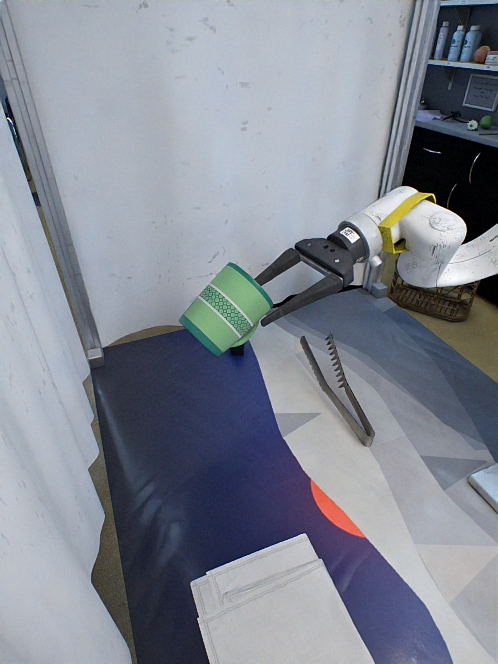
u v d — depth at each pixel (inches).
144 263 32.61
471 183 93.24
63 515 16.95
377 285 40.00
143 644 17.81
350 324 36.66
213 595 19.26
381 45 30.18
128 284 32.95
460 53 100.51
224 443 26.30
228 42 26.09
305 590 19.36
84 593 12.41
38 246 24.26
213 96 27.12
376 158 34.90
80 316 30.34
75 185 26.84
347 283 24.07
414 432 27.03
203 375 31.35
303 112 30.71
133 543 21.25
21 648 8.59
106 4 23.00
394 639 17.97
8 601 8.42
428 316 93.96
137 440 26.48
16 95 21.92
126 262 31.87
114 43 24.11
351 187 36.14
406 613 18.76
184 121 27.10
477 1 85.72
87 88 24.70
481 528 21.92
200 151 28.57
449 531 21.78
